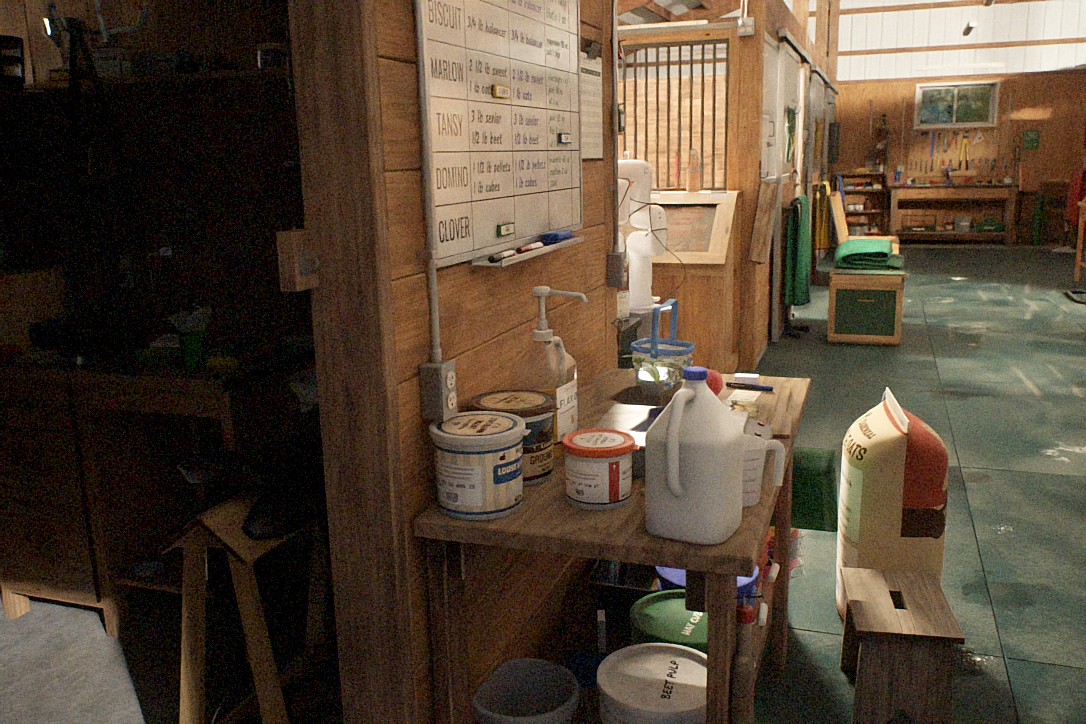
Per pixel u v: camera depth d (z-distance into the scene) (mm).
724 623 1590
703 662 1944
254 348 3120
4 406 2941
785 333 7868
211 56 3151
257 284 3281
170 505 3334
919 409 5503
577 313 2640
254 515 1985
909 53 14775
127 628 3116
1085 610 3097
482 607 2082
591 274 2749
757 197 6325
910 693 2446
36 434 2972
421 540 1782
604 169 2822
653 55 16100
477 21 1874
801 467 2733
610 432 1813
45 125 3418
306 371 2980
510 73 2051
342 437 1672
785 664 2817
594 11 2648
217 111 3188
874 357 6891
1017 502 4042
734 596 1631
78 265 3512
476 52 1877
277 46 2924
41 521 3046
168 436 3307
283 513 2022
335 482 1698
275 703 2011
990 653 2849
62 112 3405
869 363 6704
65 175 3436
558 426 2025
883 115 14836
